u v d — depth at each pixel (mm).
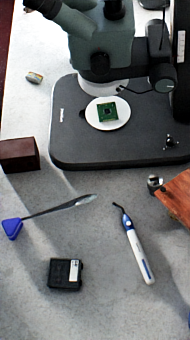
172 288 724
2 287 725
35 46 1212
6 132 998
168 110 995
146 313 690
